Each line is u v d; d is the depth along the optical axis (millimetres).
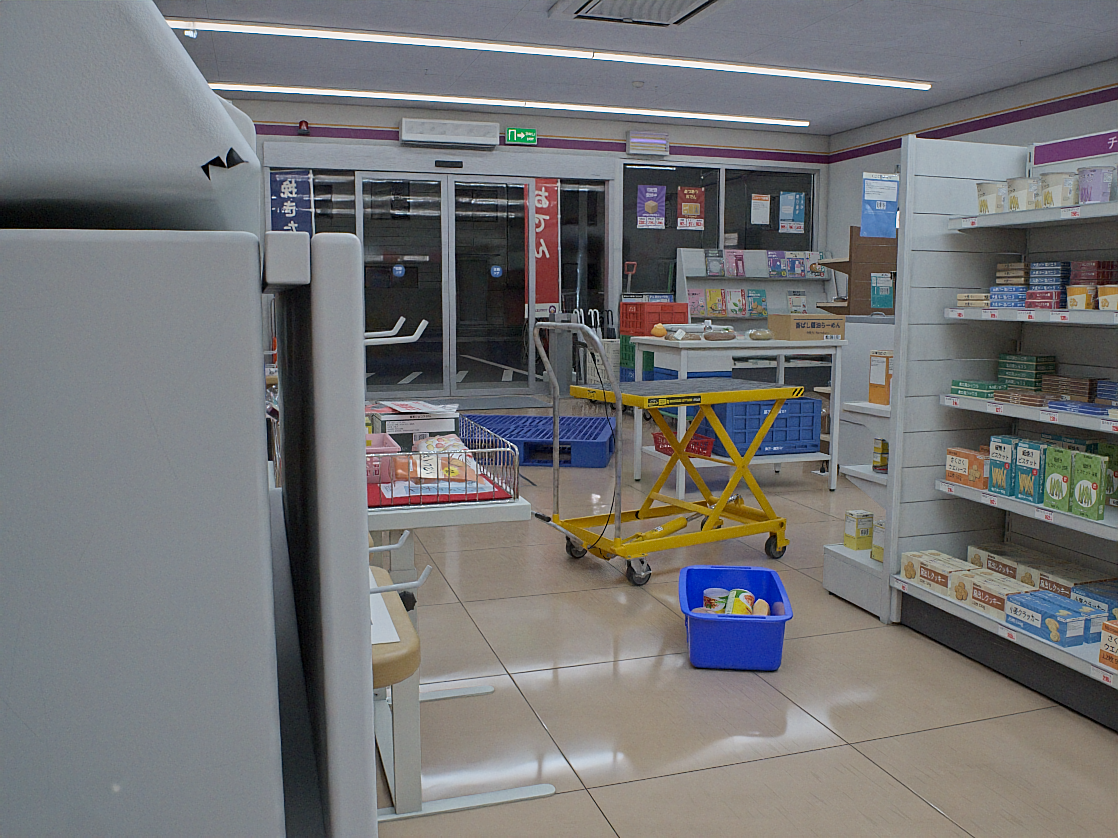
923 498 2763
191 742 221
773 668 2394
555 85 7675
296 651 399
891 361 2843
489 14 5726
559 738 2040
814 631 2700
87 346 204
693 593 2798
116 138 218
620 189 9308
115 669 214
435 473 1673
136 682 215
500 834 1667
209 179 227
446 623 2766
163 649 216
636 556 3096
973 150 2667
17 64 210
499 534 3813
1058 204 2316
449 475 1651
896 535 2727
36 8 209
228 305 212
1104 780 1834
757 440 3358
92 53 214
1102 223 2464
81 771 214
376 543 2150
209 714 221
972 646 2452
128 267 204
